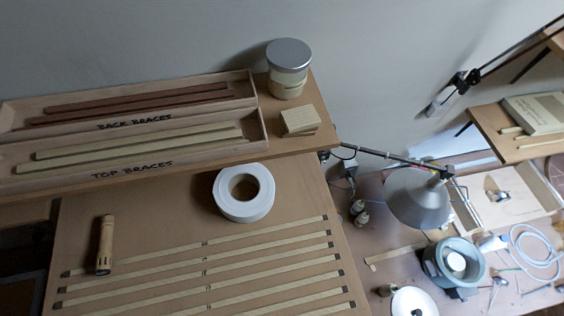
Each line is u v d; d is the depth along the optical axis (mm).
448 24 682
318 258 678
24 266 1159
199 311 613
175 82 613
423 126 1113
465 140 1334
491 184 1357
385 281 1136
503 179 1374
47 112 574
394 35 673
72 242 681
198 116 559
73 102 597
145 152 539
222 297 633
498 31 743
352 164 1185
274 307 622
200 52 593
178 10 507
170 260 668
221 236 701
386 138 1130
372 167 1362
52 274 644
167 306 620
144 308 617
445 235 1240
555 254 1212
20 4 443
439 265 1045
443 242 1083
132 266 659
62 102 591
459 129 1213
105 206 729
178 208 734
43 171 517
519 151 962
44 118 566
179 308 619
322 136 588
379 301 1098
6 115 558
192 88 622
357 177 1369
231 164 556
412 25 659
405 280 1140
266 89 648
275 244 691
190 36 556
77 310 610
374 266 1160
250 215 676
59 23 481
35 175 503
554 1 696
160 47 562
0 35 476
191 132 562
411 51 733
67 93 576
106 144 541
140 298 626
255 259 672
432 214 1002
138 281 643
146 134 556
